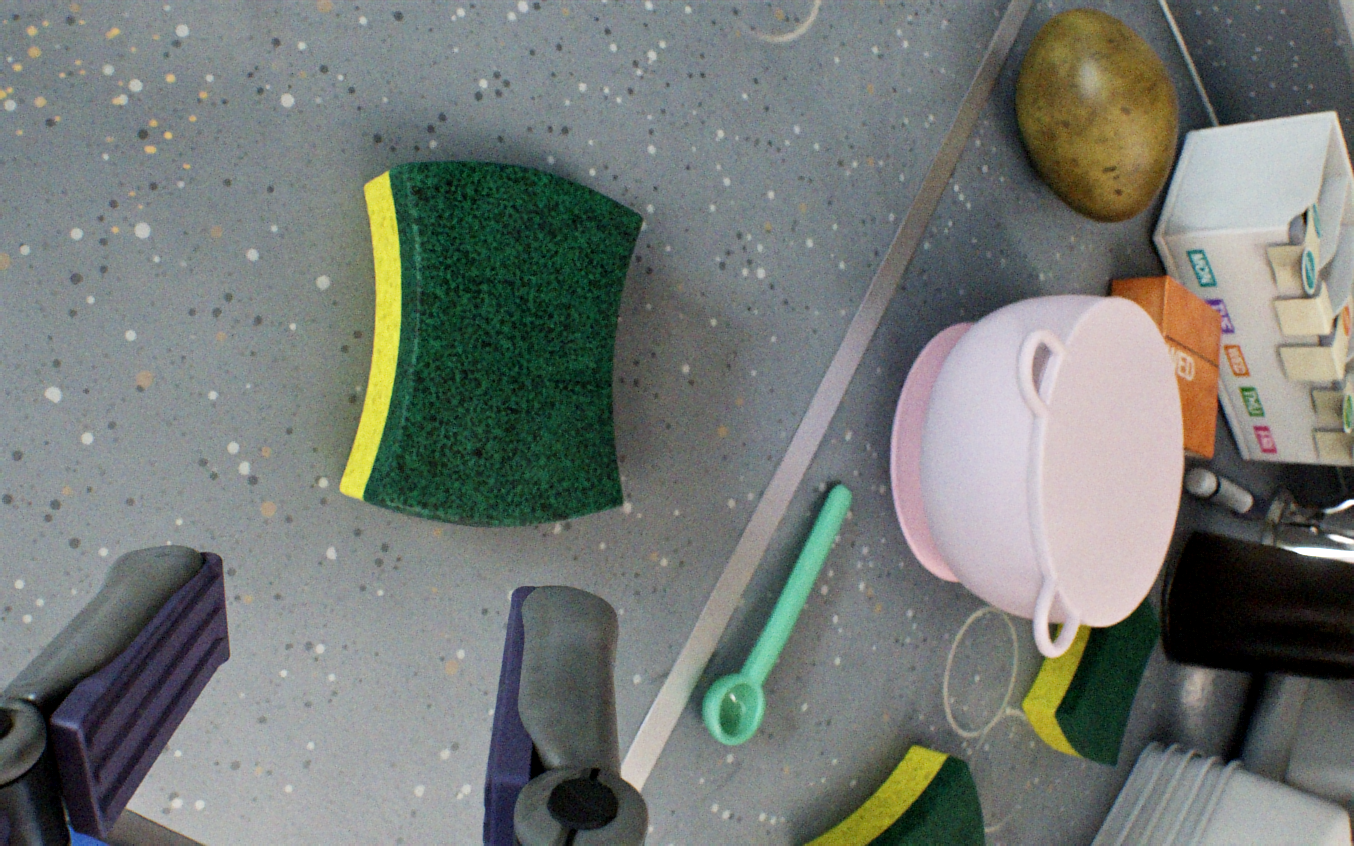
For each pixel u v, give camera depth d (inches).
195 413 8.18
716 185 12.08
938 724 15.62
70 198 7.38
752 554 12.64
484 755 10.18
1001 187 16.35
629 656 11.43
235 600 8.45
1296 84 20.82
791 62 12.90
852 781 14.23
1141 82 14.47
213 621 4.32
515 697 3.74
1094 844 19.73
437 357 8.59
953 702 15.88
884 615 14.54
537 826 3.03
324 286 8.92
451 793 9.93
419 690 9.68
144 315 7.85
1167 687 22.01
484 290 8.87
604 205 9.70
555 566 10.72
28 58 7.05
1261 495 26.08
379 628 9.39
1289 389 21.36
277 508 8.70
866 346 14.00
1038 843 18.18
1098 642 17.30
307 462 8.88
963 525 13.18
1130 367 13.78
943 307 15.28
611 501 9.88
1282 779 24.95
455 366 8.70
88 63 7.38
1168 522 14.92
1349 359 20.43
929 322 15.04
